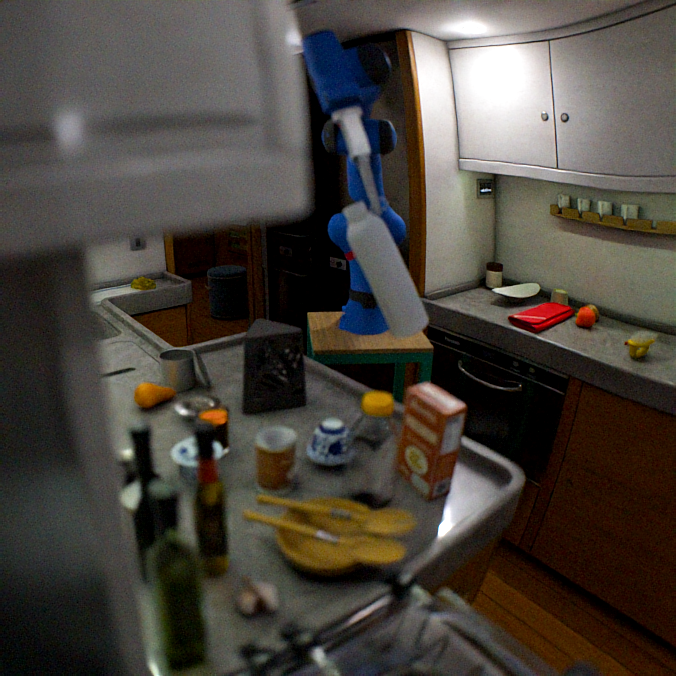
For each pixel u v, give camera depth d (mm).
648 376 1039
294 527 763
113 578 434
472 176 1977
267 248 3011
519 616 1319
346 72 908
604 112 1193
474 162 1834
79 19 277
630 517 1119
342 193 2308
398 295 953
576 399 1312
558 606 1299
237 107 332
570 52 1235
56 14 271
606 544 1192
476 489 850
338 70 905
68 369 368
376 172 1436
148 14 292
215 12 308
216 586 743
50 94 285
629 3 1047
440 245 1976
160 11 294
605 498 1196
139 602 454
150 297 2441
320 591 699
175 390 1435
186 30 304
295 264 2784
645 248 1370
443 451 819
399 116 1855
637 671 1069
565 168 1406
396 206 2010
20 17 264
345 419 1194
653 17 1034
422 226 1898
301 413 1250
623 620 1194
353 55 950
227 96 328
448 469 838
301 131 369
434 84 1767
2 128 280
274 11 325
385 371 2277
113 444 398
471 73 1690
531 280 1982
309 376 1448
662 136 1068
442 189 1908
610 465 1178
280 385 1263
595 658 1111
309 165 2481
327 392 1341
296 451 1091
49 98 285
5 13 260
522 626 1274
